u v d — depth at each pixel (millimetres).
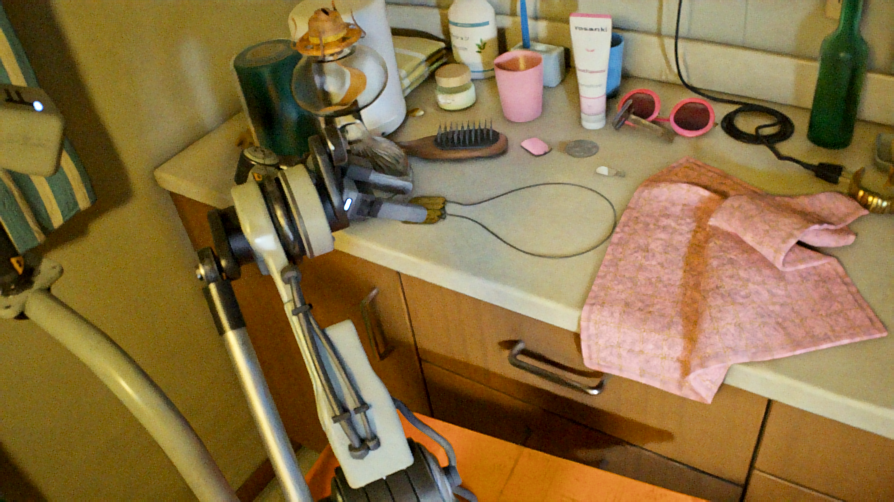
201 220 1106
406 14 1281
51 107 481
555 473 688
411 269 839
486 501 674
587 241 806
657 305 707
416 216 796
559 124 1017
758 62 970
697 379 642
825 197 785
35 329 977
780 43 952
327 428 431
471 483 692
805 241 730
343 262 939
